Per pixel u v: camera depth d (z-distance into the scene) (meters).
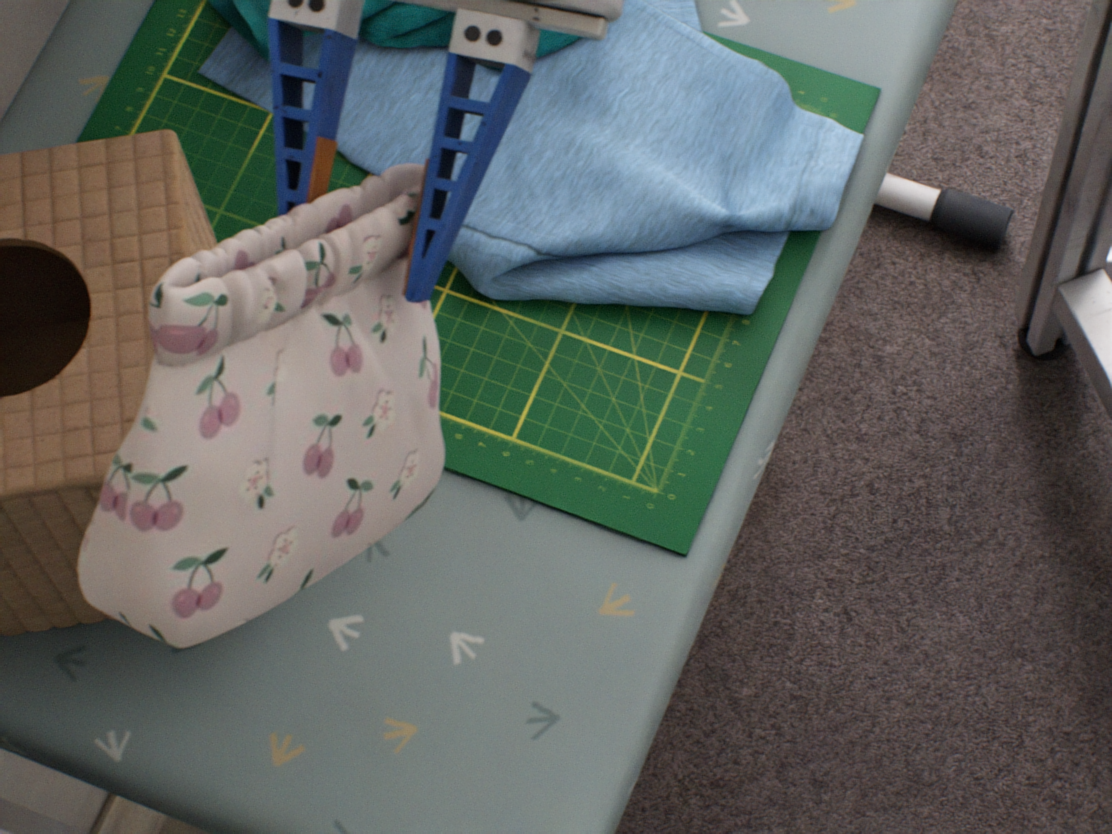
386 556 1.009
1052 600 1.895
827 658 1.885
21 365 1.038
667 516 1.008
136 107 1.094
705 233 1.041
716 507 1.011
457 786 0.969
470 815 0.965
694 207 1.035
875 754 1.854
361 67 1.095
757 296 1.030
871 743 1.857
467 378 1.036
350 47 0.731
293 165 0.726
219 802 0.972
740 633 1.895
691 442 1.020
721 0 1.106
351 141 1.080
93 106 1.098
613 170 1.048
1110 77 1.600
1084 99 1.664
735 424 1.022
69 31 1.114
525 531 1.010
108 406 0.889
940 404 1.963
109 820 1.643
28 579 0.953
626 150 1.056
